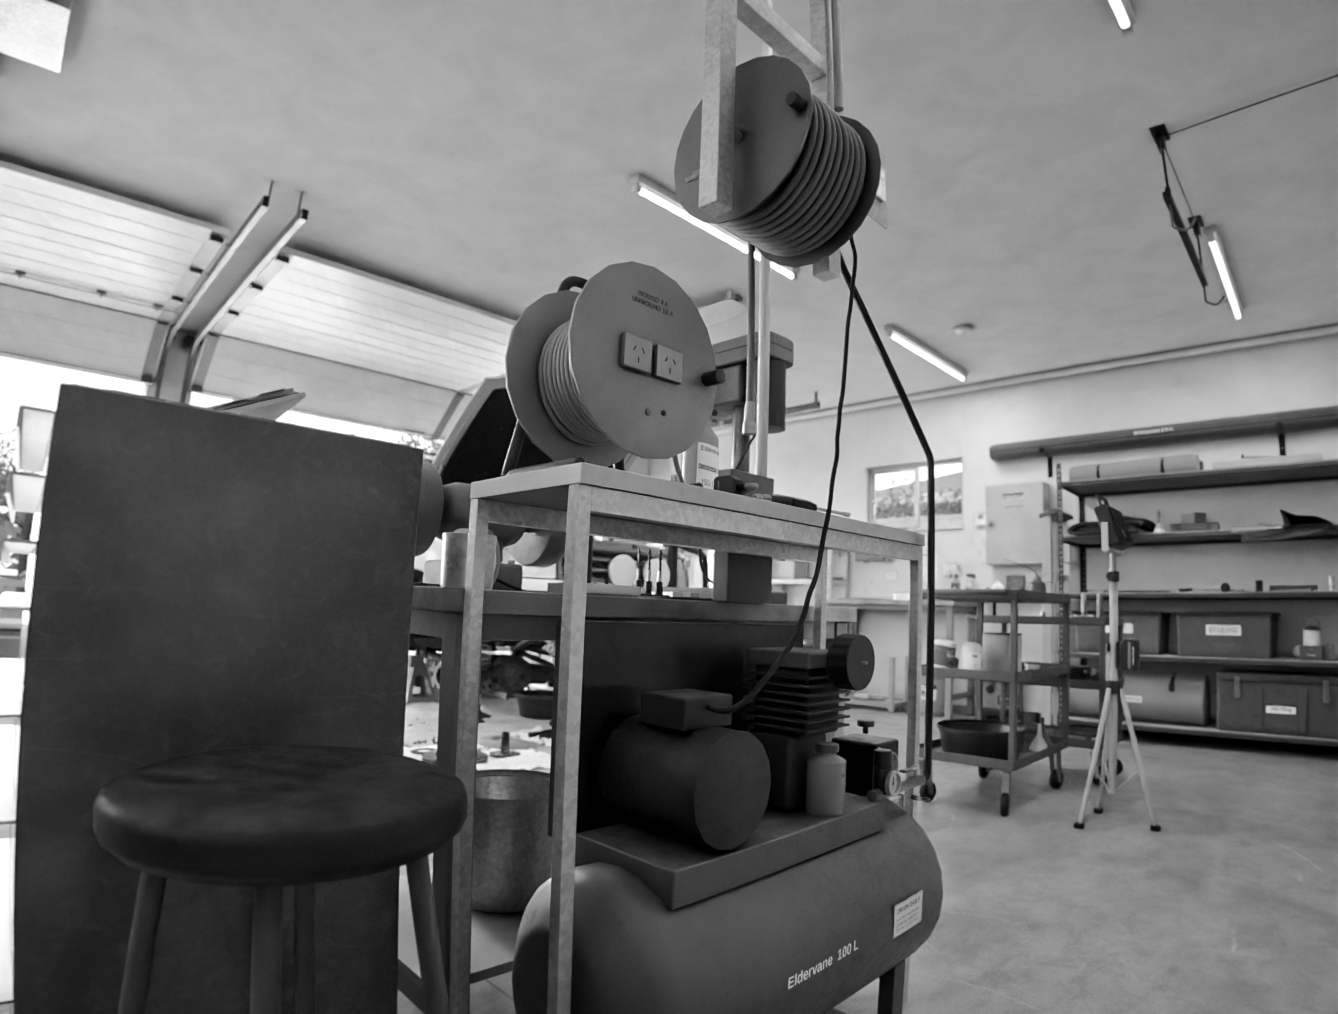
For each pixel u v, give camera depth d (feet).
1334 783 10.169
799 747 3.917
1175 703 14.134
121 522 2.371
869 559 21.142
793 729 3.829
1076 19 7.032
